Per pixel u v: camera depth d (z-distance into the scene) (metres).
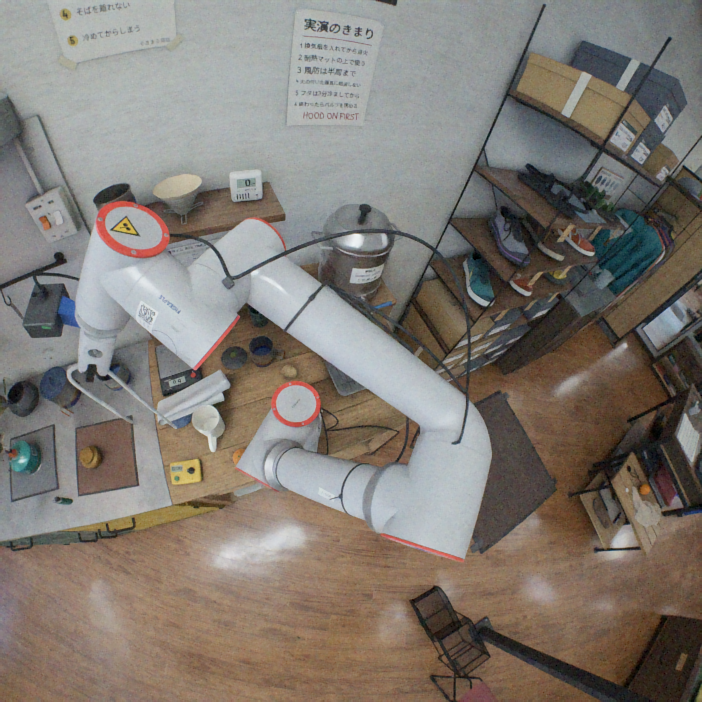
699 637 0.692
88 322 0.263
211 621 1.001
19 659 0.529
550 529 1.504
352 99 0.545
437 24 0.413
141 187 0.515
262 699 0.792
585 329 2.698
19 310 0.530
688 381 2.229
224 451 0.773
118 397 0.783
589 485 1.594
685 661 0.635
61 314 0.256
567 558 1.386
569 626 1.101
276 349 0.906
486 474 0.344
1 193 0.312
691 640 0.715
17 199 0.345
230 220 0.552
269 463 0.547
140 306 0.237
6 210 0.343
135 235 0.224
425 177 0.843
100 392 0.776
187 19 0.276
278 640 1.010
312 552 1.313
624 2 0.336
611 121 0.407
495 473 1.692
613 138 0.445
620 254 1.577
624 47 0.474
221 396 0.789
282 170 0.652
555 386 2.176
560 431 1.940
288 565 1.254
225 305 0.288
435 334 1.356
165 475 0.699
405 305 1.533
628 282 1.577
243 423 0.829
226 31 0.324
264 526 1.347
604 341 2.669
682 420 1.213
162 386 0.817
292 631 1.051
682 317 2.205
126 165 0.455
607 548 1.323
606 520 1.438
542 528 1.506
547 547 1.431
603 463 1.695
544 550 1.419
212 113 0.458
